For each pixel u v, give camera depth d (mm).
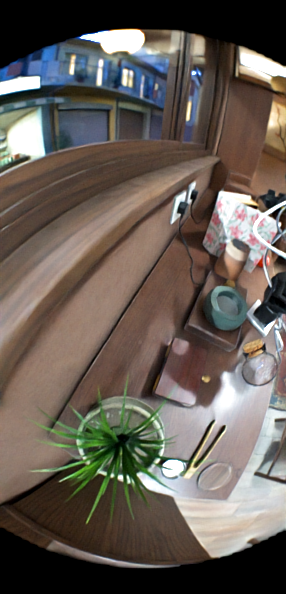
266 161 1263
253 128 522
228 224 434
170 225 488
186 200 528
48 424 228
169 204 388
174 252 529
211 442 231
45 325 161
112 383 299
